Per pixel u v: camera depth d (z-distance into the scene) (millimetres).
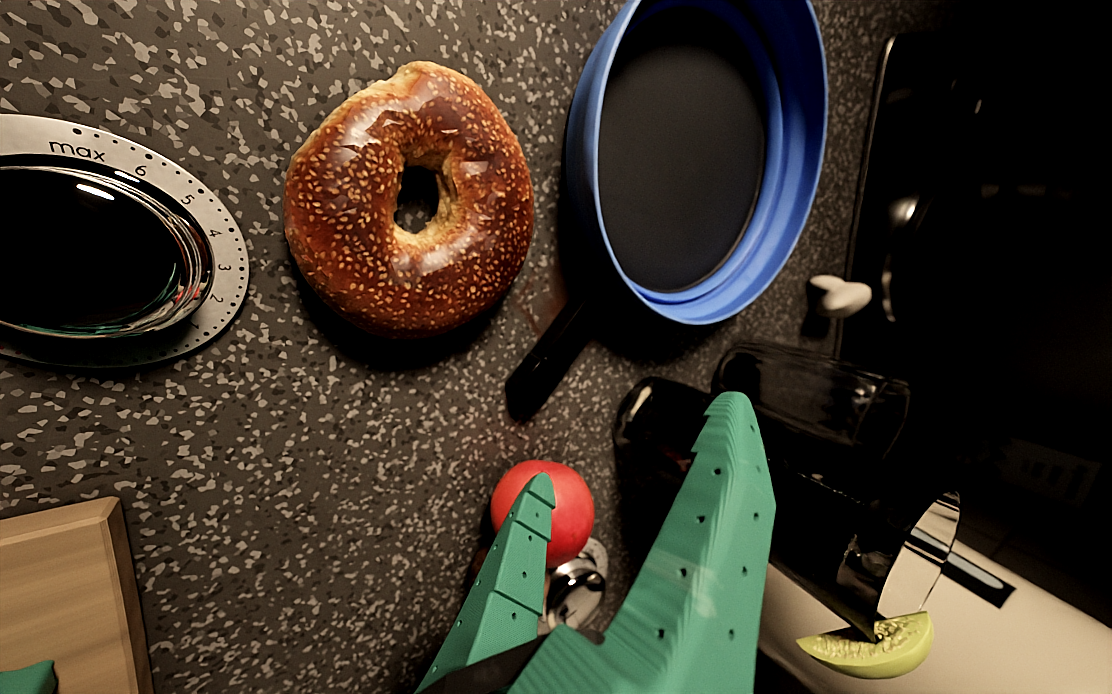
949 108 348
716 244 283
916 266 421
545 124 203
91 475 151
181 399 158
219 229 148
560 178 215
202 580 177
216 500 172
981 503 603
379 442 201
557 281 229
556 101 203
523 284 219
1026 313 568
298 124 155
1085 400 560
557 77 200
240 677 196
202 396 161
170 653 179
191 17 136
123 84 132
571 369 251
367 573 215
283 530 188
